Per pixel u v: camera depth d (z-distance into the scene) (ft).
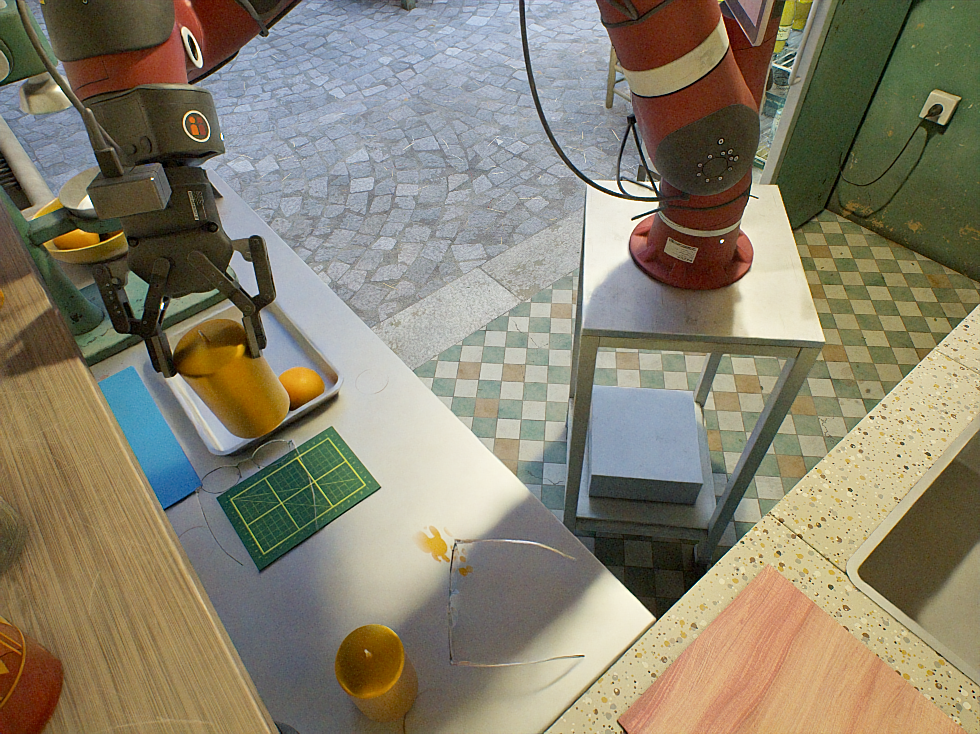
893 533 3.098
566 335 7.166
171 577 1.048
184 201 1.648
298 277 3.733
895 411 2.917
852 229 8.141
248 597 2.490
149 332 1.745
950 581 2.934
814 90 6.161
